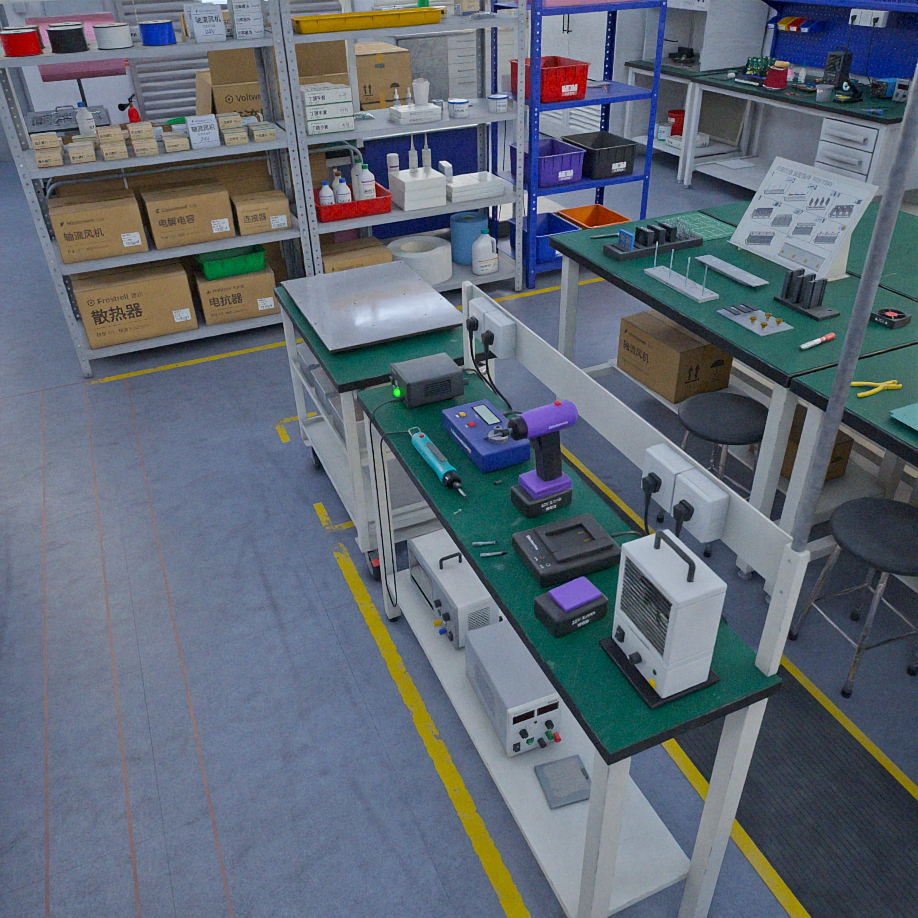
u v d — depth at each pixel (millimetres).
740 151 6597
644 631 1230
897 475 2643
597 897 1404
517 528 1590
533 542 1490
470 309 1946
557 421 1527
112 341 3944
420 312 2537
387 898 1785
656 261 2852
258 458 3290
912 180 4996
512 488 1635
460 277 4577
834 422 1010
